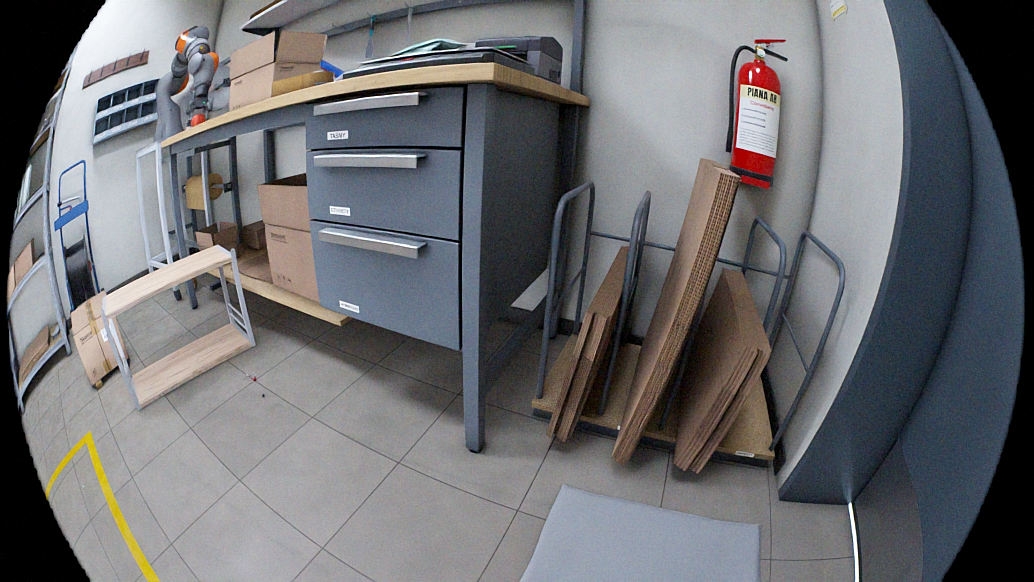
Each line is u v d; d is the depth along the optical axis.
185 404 0.957
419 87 0.697
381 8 1.287
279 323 1.509
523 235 1.095
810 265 1.005
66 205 0.891
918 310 0.484
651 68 1.072
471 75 0.581
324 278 0.961
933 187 0.376
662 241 1.299
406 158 0.695
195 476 0.721
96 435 0.629
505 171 0.887
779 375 1.121
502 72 0.593
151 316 1.415
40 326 0.704
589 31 1.088
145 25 0.933
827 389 0.732
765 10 0.801
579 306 1.408
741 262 1.210
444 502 0.845
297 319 1.553
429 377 1.287
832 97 0.767
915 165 0.390
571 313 1.542
